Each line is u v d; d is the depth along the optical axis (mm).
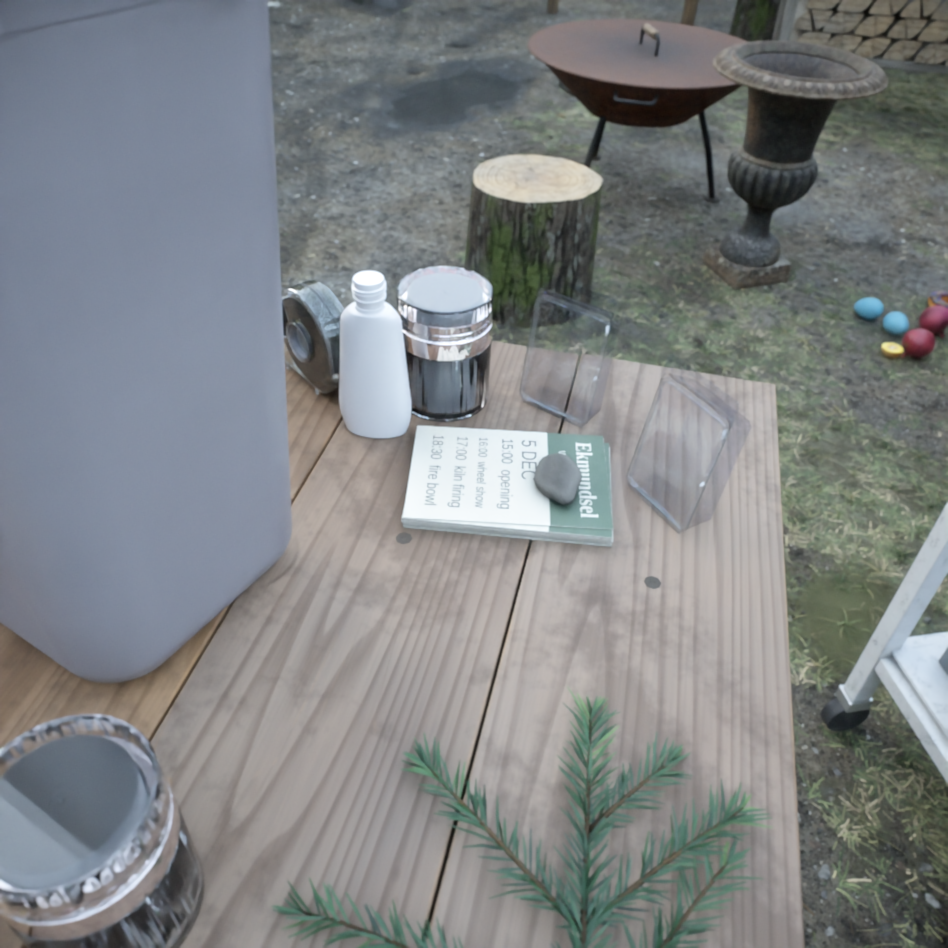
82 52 285
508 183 2117
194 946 386
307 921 396
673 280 2474
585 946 378
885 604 1554
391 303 2317
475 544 584
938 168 3225
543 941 393
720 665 514
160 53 310
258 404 453
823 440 1923
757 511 620
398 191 2887
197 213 359
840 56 2211
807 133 2170
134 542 414
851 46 3499
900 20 3413
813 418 1985
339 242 2583
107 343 347
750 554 586
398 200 2831
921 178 3143
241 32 338
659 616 542
